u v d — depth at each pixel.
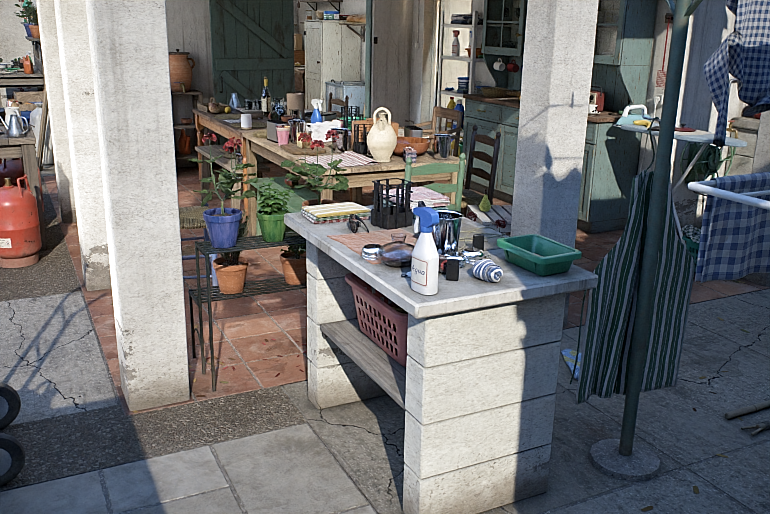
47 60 5.465
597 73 6.148
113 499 2.537
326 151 4.717
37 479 2.635
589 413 3.162
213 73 7.726
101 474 2.677
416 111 8.923
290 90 8.278
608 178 5.775
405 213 2.836
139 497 2.550
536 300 2.359
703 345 3.857
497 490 2.511
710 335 3.983
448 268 2.274
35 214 4.801
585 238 5.718
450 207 4.078
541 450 2.552
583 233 5.851
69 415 3.056
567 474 2.733
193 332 3.525
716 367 3.613
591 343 2.614
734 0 2.731
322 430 2.987
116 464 2.733
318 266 2.954
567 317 4.058
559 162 3.737
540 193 3.755
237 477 2.672
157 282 2.997
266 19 7.910
